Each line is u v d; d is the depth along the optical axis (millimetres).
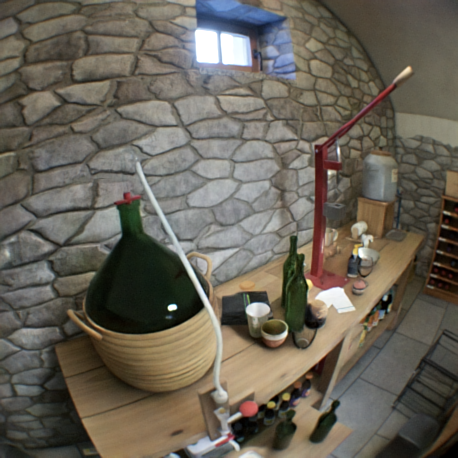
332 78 1518
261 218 1377
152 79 900
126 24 767
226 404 550
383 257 1380
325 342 859
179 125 1013
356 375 1460
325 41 1419
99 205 903
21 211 732
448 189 1777
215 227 1222
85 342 902
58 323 873
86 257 909
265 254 1455
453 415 581
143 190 991
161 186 1030
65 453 846
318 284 1210
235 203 1259
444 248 1955
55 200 802
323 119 1526
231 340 930
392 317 1683
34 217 765
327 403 1296
